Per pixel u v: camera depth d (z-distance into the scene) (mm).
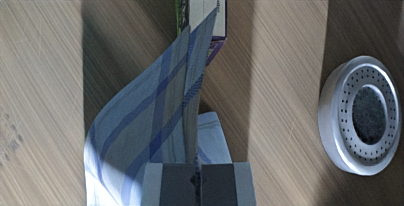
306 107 312
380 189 320
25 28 275
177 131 137
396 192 323
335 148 288
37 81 274
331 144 292
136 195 155
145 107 184
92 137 231
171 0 298
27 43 275
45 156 271
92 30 285
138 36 291
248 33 307
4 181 264
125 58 288
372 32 330
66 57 280
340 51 322
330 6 324
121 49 288
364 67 293
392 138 294
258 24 310
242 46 306
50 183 271
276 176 303
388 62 332
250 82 304
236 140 299
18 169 267
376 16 333
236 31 306
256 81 305
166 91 172
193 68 158
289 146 306
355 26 327
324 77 317
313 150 310
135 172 156
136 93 204
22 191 266
